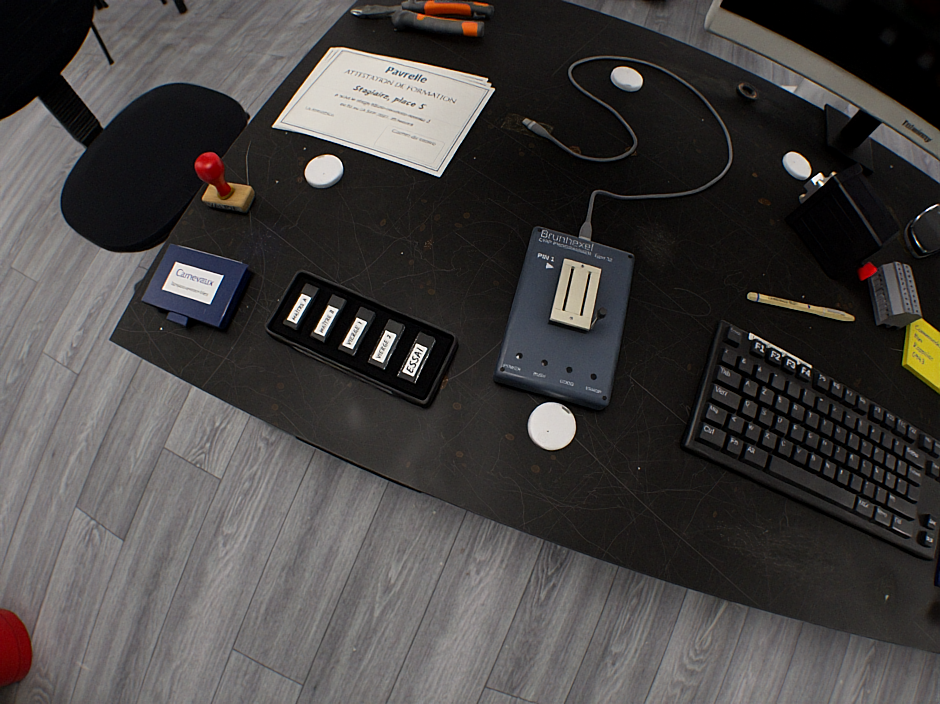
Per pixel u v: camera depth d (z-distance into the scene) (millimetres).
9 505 1020
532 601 1032
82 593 972
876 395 423
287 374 411
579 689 970
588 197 475
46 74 648
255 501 1074
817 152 520
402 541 1063
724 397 398
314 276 419
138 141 818
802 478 378
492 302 437
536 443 396
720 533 381
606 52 548
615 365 395
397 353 404
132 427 1110
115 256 1255
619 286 415
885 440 390
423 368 401
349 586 1028
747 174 498
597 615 1024
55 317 1191
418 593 1030
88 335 1179
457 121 497
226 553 1034
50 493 1042
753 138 517
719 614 1024
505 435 402
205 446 1106
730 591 366
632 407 412
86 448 1085
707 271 456
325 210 461
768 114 534
